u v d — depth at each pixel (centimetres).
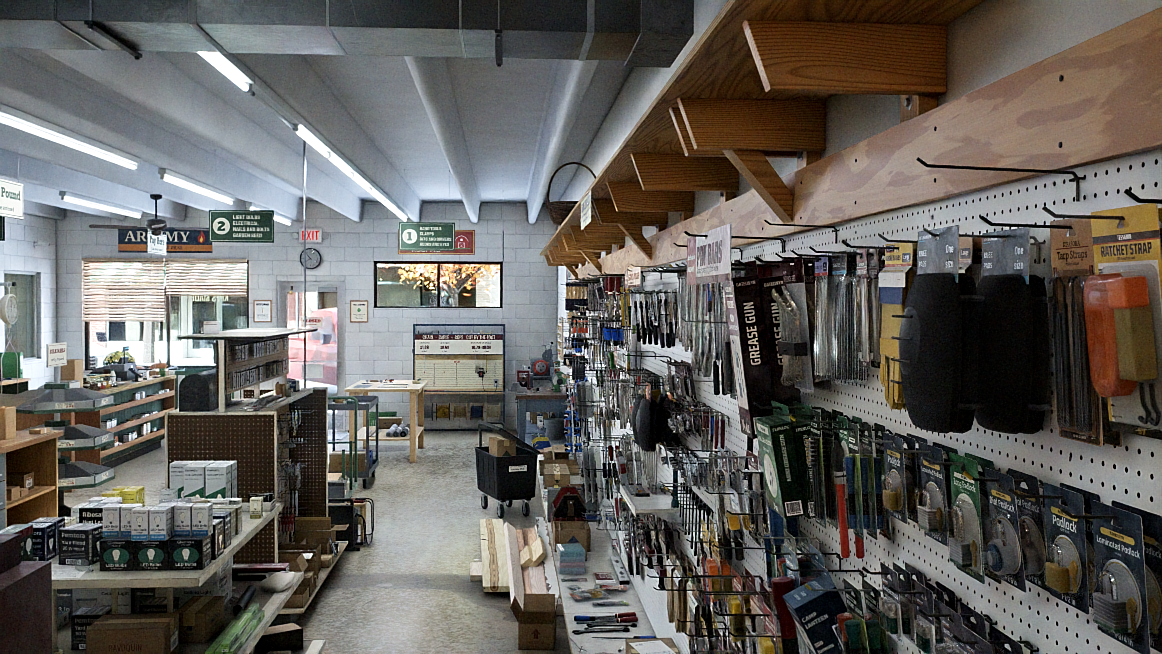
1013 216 157.3
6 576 274.6
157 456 1306.6
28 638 277.1
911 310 147.3
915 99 197.9
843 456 217.3
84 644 425.9
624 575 629.4
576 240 705.1
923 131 186.0
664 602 497.6
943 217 182.4
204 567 414.4
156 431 1318.6
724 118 264.1
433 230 1189.3
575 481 971.9
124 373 1284.6
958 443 176.2
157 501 1013.9
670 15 347.5
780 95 260.4
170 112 666.2
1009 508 145.1
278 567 534.4
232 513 466.8
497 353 1538.7
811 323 244.1
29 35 351.9
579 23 345.3
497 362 1544.3
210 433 611.4
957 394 141.2
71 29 344.0
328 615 648.4
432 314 1573.6
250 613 454.8
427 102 622.6
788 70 191.0
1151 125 120.3
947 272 144.7
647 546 492.2
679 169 363.0
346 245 1562.1
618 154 366.3
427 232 1188.8
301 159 1080.3
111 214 1484.3
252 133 873.4
